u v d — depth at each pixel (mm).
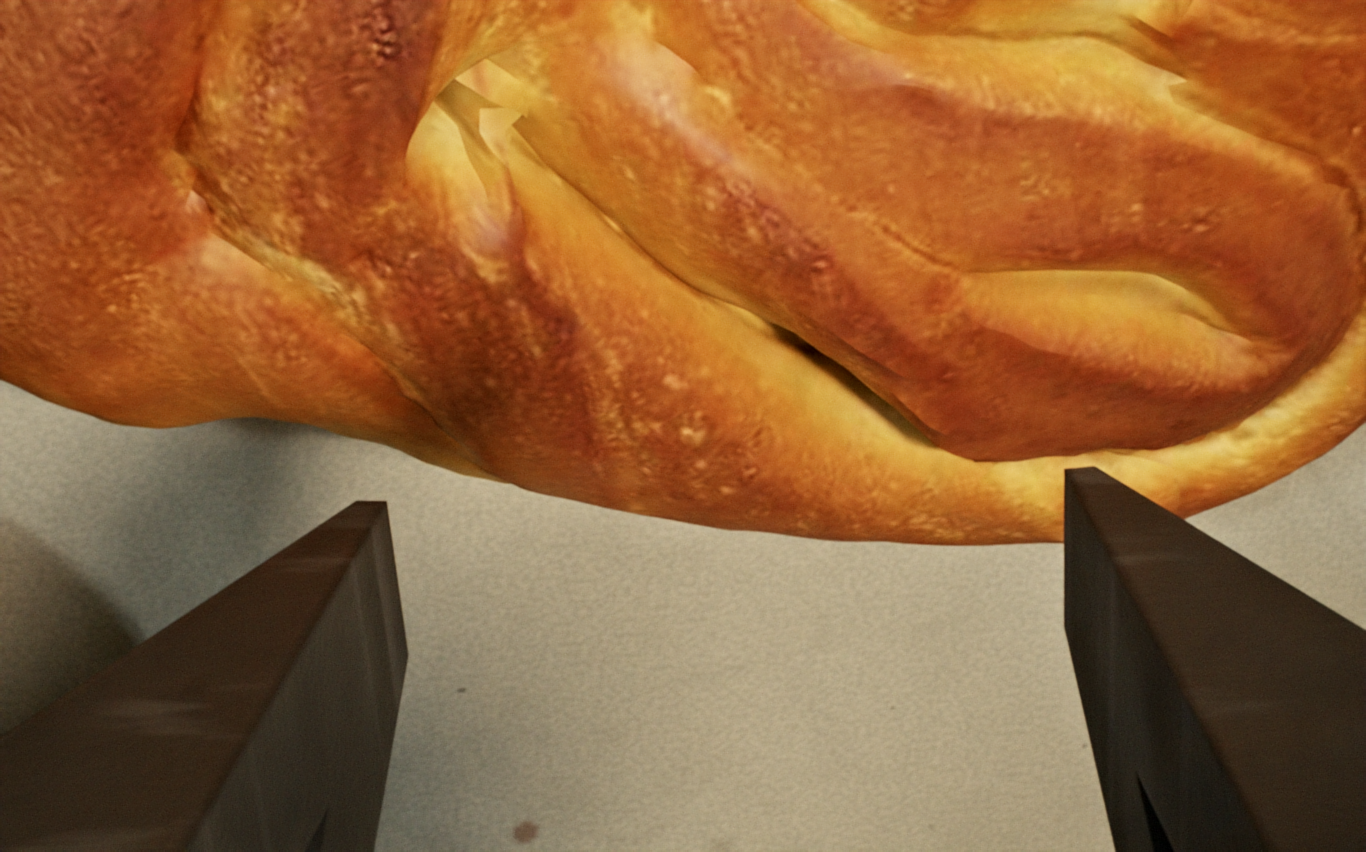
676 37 244
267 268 248
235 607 159
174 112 240
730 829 353
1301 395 281
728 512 277
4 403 300
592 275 255
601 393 260
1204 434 281
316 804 157
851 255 252
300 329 251
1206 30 247
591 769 344
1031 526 286
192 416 266
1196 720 142
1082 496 165
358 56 234
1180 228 258
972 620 345
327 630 159
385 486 316
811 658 342
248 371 254
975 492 281
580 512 324
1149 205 256
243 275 248
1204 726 140
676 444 267
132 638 319
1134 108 251
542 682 335
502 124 247
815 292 254
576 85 245
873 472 278
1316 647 147
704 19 243
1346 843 130
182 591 317
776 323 265
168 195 244
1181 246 259
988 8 247
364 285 248
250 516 314
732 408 266
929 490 281
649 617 334
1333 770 136
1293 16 248
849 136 246
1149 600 153
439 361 254
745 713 344
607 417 263
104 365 255
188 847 136
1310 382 280
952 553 339
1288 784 135
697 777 348
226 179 241
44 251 244
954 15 245
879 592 339
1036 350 263
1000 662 349
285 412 260
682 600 333
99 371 255
